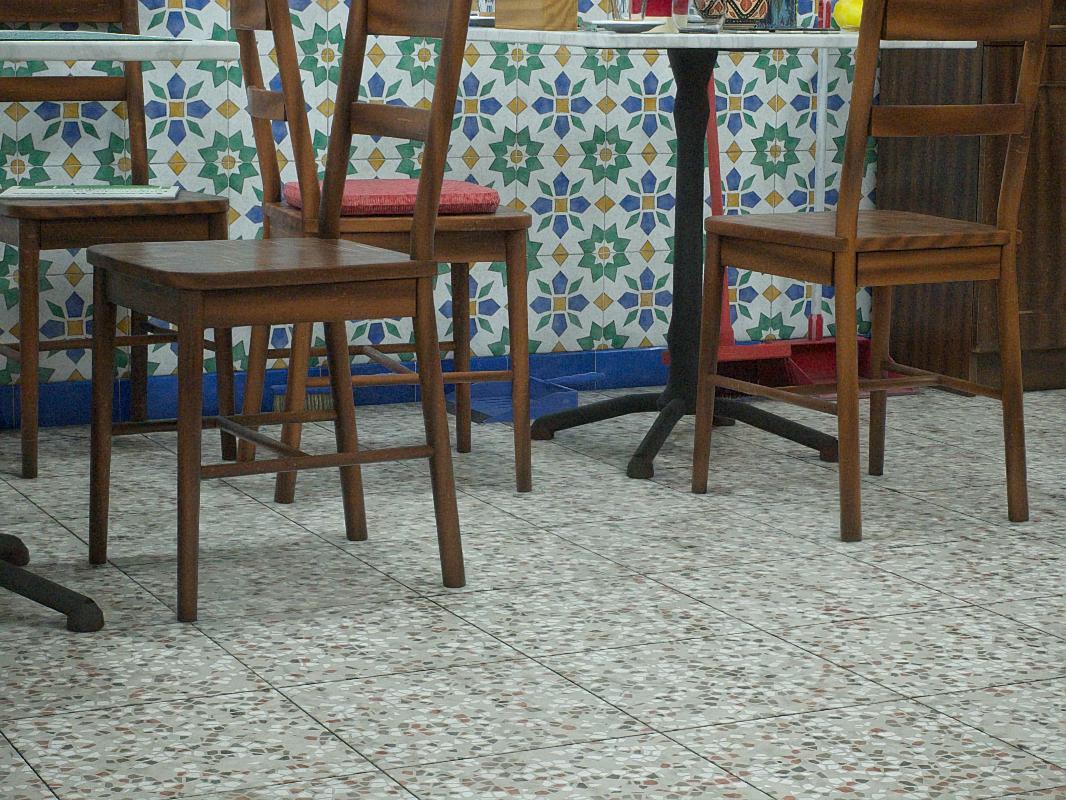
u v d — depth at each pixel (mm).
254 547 3543
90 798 2438
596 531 3674
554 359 4933
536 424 4420
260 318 3125
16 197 4078
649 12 3979
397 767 2547
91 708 2743
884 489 4012
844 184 3575
